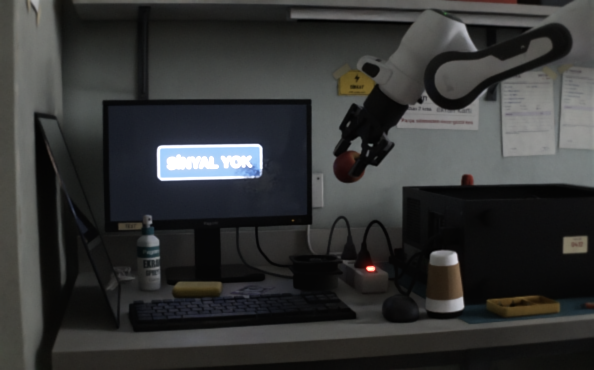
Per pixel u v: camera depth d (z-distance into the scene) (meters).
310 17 1.675
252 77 1.901
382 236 1.967
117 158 1.699
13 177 1.064
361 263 1.637
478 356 1.342
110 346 1.198
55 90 1.627
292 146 1.798
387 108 1.523
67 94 1.819
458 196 1.819
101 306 1.474
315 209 1.953
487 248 1.453
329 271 1.591
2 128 1.057
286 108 1.789
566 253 1.483
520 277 1.469
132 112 1.701
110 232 1.860
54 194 1.578
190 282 1.594
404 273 1.791
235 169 1.768
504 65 1.362
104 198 1.696
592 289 1.499
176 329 1.300
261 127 1.777
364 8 1.695
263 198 1.789
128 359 1.185
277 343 1.228
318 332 1.286
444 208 1.541
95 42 1.823
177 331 1.293
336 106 1.945
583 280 1.494
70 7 1.806
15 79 1.057
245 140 1.770
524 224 1.463
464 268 1.448
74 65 1.817
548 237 1.474
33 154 1.238
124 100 1.693
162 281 1.724
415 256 1.605
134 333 1.278
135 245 1.851
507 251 1.460
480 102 2.018
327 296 1.452
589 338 1.395
